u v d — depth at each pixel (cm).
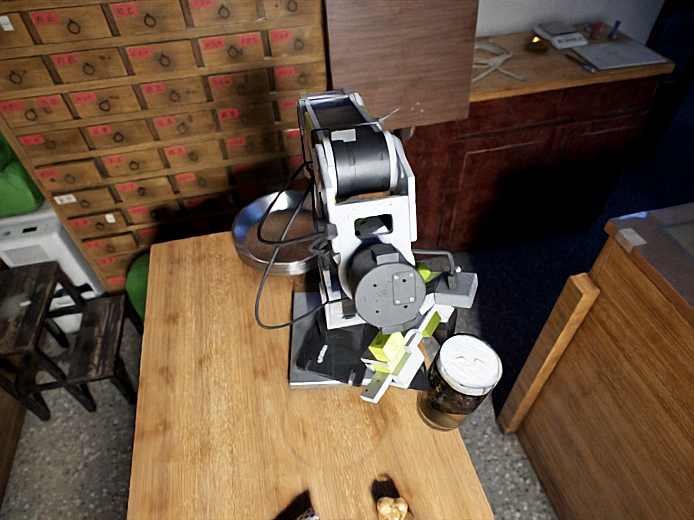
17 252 159.4
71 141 139.5
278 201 107.3
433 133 165.8
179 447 75.4
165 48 126.6
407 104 143.0
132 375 182.1
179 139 147.5
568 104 171.1
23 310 146.5
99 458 159.9
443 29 132.0
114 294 189.5
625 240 92.9
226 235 110.4
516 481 151.6
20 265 163.7
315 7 128.5
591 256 221.0
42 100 129.3
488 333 191.9
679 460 90.2
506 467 154.7
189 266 103.6
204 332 91.0
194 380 83.8
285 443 75.4
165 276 101.6
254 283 99.6
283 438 76.0
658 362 90.7
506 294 206.1
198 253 106.4
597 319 106.5
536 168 188.3
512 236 217.1
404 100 142.0
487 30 187.5
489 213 200.8
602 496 117.9
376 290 36.8
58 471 157.1
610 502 115.0
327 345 85.1
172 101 138.2
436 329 54.4
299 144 158.6
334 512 68.2
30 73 123.4
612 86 170.0
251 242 100.3
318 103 61.4
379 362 46.4
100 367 157.1
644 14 199.3
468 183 184.7
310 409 79.4
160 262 104.6
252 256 95.7
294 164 164.4
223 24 126.5
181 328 91.8
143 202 161.2
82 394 164.1
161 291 98.6
